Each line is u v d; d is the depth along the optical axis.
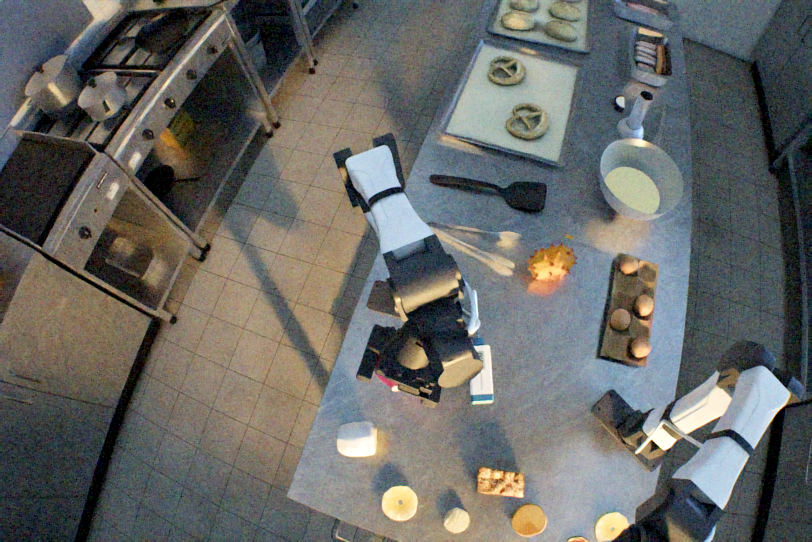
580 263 0.982
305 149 2.293
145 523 1.570
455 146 1.130
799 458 1.257
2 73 1.167
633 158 1.027
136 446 1.715
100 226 1.315
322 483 0.830
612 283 0.958
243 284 2.005
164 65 1.417
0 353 1.031
